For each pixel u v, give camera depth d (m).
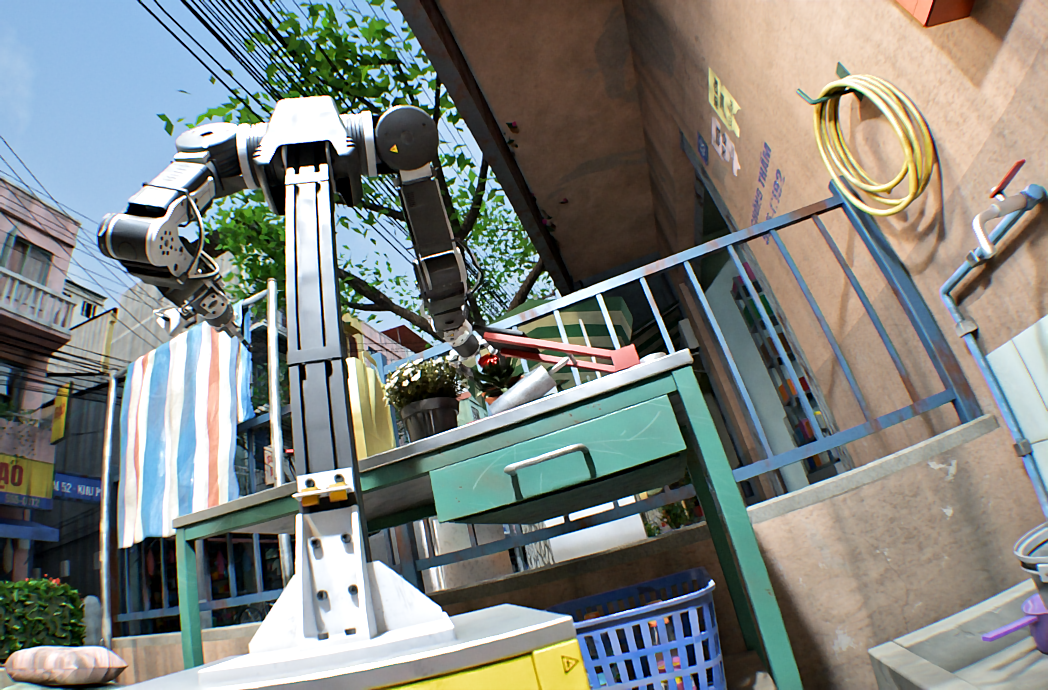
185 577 0.854
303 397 0.526
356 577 0.440
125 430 1.723
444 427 0.875
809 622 0.925
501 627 0.362
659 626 0.629
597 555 1.132
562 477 0.670
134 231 0.509
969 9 0.583
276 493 0.833
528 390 0.826
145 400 1.713
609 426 0.671
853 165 1.078
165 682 0.323
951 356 1.010
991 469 0.874
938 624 0.769
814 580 0.951
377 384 1.116
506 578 1.185
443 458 0.755
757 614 0.540
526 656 0.314
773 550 1.003
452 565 2.694
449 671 0.302
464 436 0.746
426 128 0.718
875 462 0.984
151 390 1.703
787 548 0.993
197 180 0.601
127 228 0.507
